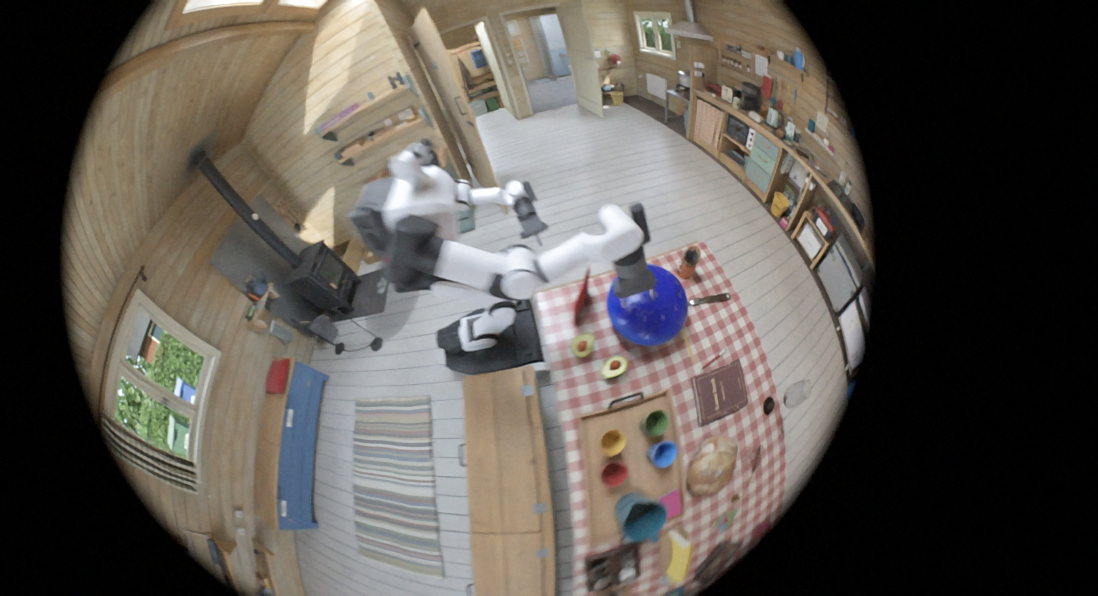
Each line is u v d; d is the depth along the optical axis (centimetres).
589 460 49.9
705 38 108.9
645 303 60.3
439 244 54.2
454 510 95.9
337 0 98.8
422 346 183.8
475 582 38.4
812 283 54.8
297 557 60.2
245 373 137.5
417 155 58.6
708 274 66.9
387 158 217.9
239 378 129.7
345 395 175.2
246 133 166.5
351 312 237.8
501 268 54.7
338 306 227.8
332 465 132.7
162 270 83.0
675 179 190.6
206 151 112.5
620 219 44.6
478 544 54.5
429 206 61.5
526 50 540.3
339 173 223.7
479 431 92.5
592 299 84.0
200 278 119.4
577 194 228.6
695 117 189.7
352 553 73.7
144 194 52.2
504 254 61.7
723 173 166.0
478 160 234.0
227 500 52.7
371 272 267.7
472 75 446.1
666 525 22.9
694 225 153.1
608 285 84.7
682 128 237.8
